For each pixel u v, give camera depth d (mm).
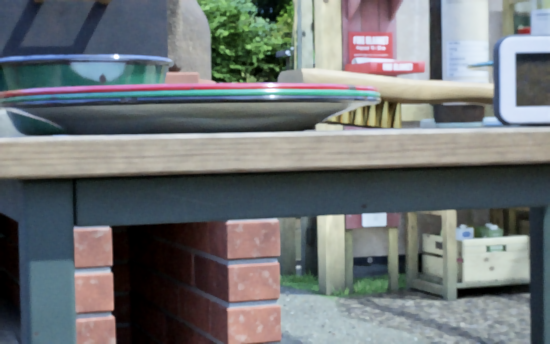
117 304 2633
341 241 5129
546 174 653
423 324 4325
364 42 5123
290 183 601
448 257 4893
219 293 1991
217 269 1998
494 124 4927
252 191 594
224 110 614
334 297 5056
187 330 2197
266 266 1964
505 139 620
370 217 5134
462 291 5170
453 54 1022
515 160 623
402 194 623
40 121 855
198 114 617
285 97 606
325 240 5106
